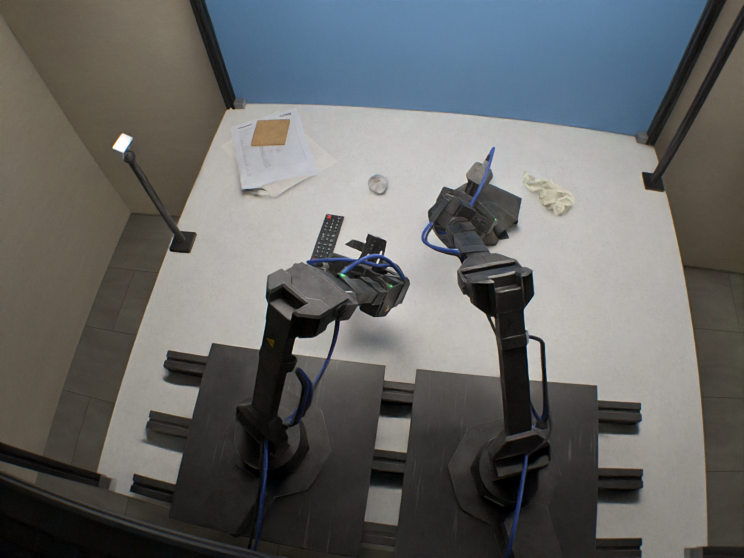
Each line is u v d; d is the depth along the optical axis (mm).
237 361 1011
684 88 1212
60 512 116
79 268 1920
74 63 1442
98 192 1993
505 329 703
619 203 1219
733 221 1661
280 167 1299
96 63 1441
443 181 1275
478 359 1036
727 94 1182
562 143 1329
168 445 971
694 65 1040
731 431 1609
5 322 1494
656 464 894
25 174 1523
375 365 993
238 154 1357
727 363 1746
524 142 1334
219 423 947
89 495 1624
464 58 1221
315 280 661
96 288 2056
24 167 1512
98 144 1832
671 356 1007
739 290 1904
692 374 981
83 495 1624
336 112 1425
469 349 1048
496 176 1276
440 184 1271
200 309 1127
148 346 1086
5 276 1481
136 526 120
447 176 1283
